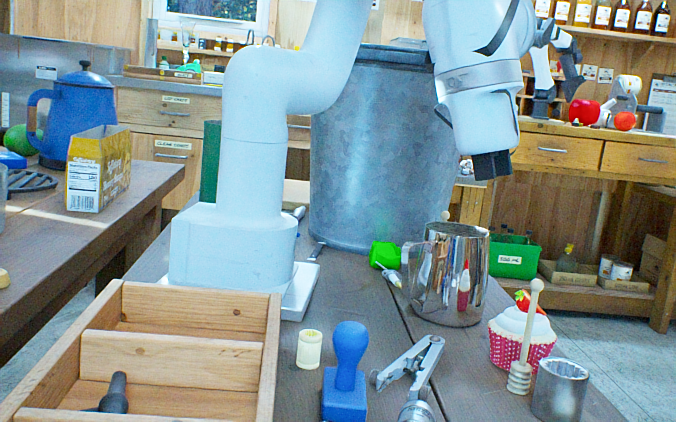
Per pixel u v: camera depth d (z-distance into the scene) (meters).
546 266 2.997
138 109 2.541
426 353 0.635
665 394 2.240
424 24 0.565
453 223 0.775
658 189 3.123
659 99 3.240
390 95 0.913
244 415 0.474
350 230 0.980
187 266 0.715
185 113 2.556
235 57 0.701
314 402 0.522
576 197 3.439
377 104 0.919
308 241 1.026
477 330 0.722
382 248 0.949
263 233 0.708
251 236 0.704
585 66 3.201
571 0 3.133
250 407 0.487
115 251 1.166
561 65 2.777
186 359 0.500
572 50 2.724
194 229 0.705
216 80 2.720
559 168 2.668
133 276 0.772
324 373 0.533
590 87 3.224
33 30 3.101
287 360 0.593
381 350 0.639
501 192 3.408
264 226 0.724
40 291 0.645
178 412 0.468
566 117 3.246
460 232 0.776
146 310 0.613
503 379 0.604
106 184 0.959
